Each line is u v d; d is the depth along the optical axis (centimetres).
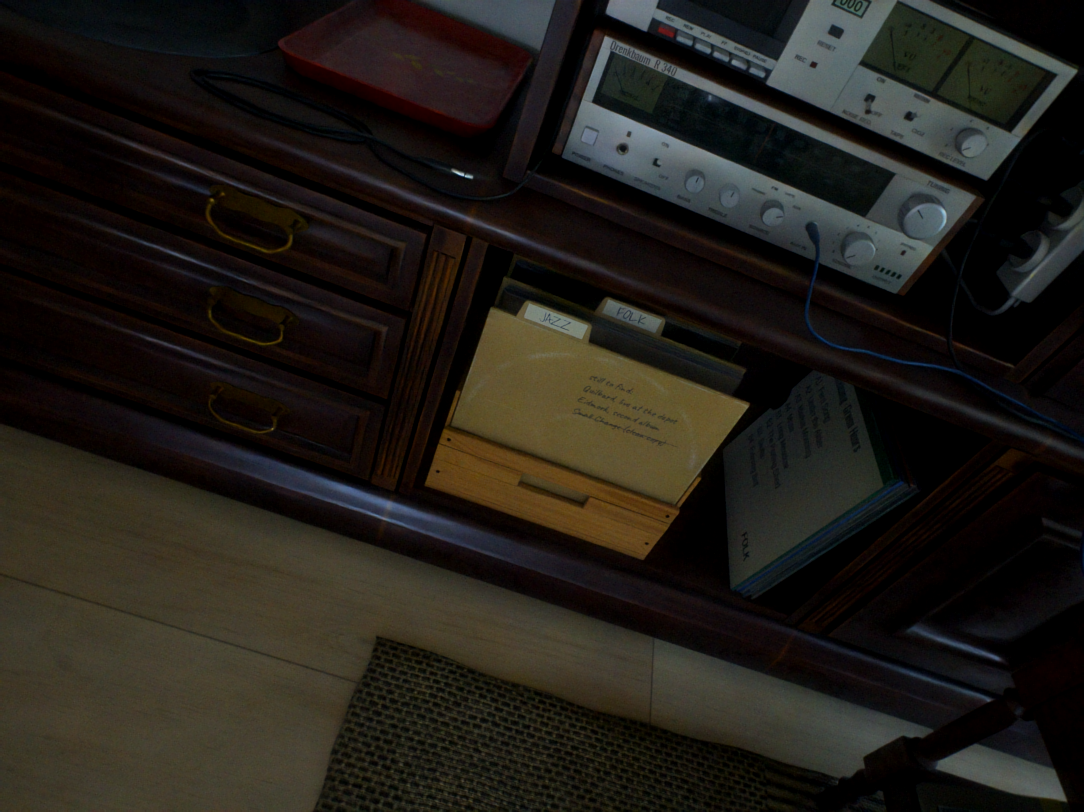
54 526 87.8
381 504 96.7
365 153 64.4
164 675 80.0
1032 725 109.0
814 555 95.1
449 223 64.7
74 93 64.8
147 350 84.3
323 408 86.8
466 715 87.8
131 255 75.0
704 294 67.3
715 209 72.6
